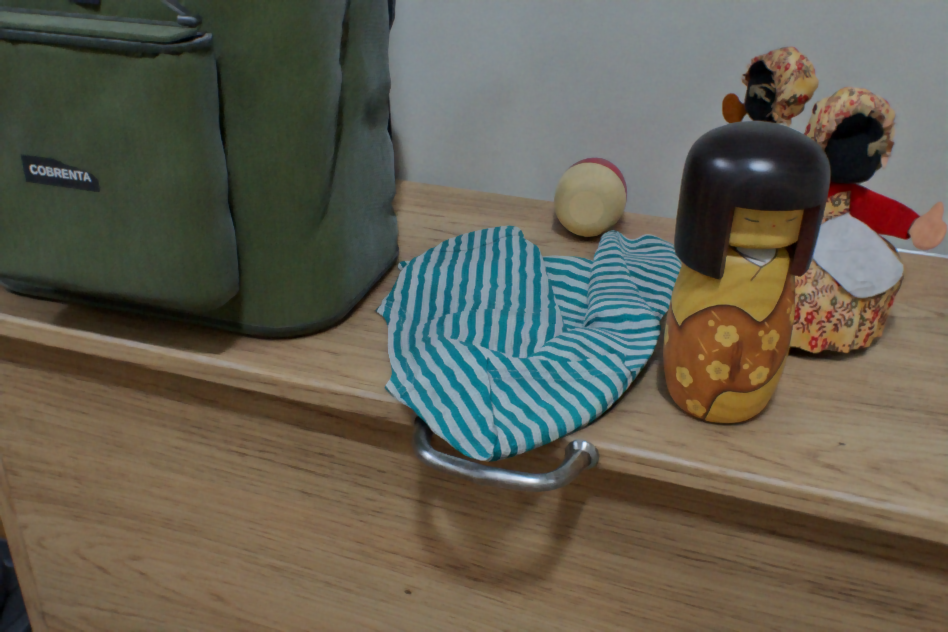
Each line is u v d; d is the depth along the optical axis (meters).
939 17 0.742
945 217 0.808
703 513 0.559
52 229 0.592
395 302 0.690
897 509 0.498
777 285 0.516
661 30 0.816
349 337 0.648
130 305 0.658
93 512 0.756
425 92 0.916
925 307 0.715
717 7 0.793
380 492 0.639
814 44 0.781
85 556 0.786
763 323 0.520
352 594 0.696
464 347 0.590
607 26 0.830
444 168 0.946
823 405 0.585
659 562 0.587
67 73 0.529
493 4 0.855
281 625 0.741
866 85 0.782
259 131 0.570
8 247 0.611
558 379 0.571
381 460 0.626
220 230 0.573
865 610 0.552
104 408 0.695
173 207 0.549
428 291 0.693
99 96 0.534
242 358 0.618
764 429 0.560
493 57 0.877
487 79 0.889
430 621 0.681
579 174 0.787
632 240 0.791
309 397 0.600
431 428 0.556
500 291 0.688
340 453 0.635
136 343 0.633
